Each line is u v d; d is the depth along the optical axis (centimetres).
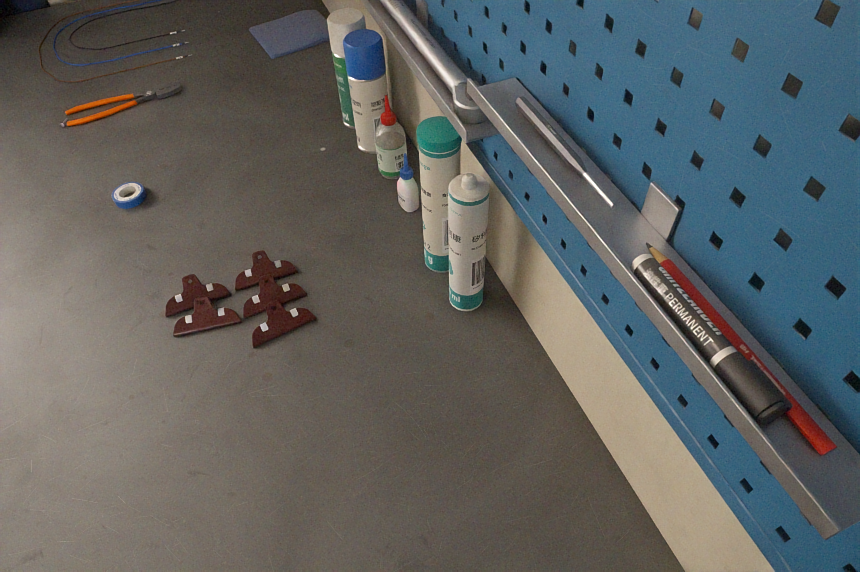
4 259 91.1
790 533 40.2
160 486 67.7
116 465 69.4
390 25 75.8
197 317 81.1
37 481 68.3
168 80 122.3
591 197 45.7
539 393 74.1
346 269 88.0
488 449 69.6
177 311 83.1
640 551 62.0
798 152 30.4
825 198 29.7
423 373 76.4
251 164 104.1
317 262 89.0
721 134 35.0
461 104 60.7
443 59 65.7
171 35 134.4
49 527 64.9
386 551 62.6
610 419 66.3
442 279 86.3
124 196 99.6
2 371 78.0
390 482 67.4
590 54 44.7
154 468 69.1
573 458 68.7
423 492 66.6
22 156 107.5
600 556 61.8
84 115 115.2
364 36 92.0
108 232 94.2
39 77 124.7
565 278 60.7
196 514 65.5
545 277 70.8
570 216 44.3
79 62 128.1
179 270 88.7
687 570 60.2
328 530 64.2
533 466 68.2
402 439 70.7
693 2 33.7
